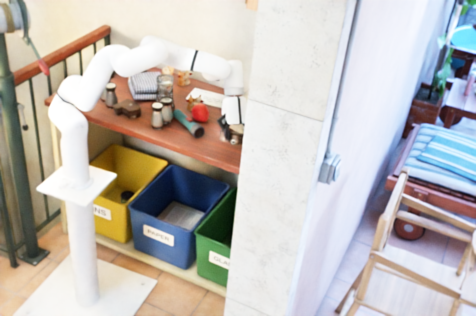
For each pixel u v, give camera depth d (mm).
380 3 1731
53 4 3017
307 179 1601
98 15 2926
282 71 1469
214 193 3033
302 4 1359
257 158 1640
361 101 1990
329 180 1659
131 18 2847
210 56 2177
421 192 3089
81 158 2224
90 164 3021
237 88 2278
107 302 2705
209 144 2408
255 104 1554
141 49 2057
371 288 2176
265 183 1672
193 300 2773
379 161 3229
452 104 3677
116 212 2837
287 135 1558
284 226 1721
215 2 2605
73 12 2986
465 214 3064
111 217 2869
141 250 2906
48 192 2261
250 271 1879
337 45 1372
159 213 3090
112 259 2944
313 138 1527
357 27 1538
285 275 1819
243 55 2677
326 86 1437
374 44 1863
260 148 1618
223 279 2745
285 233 1733
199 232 2708
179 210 3098
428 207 2215
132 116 2506
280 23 1407
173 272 2840
